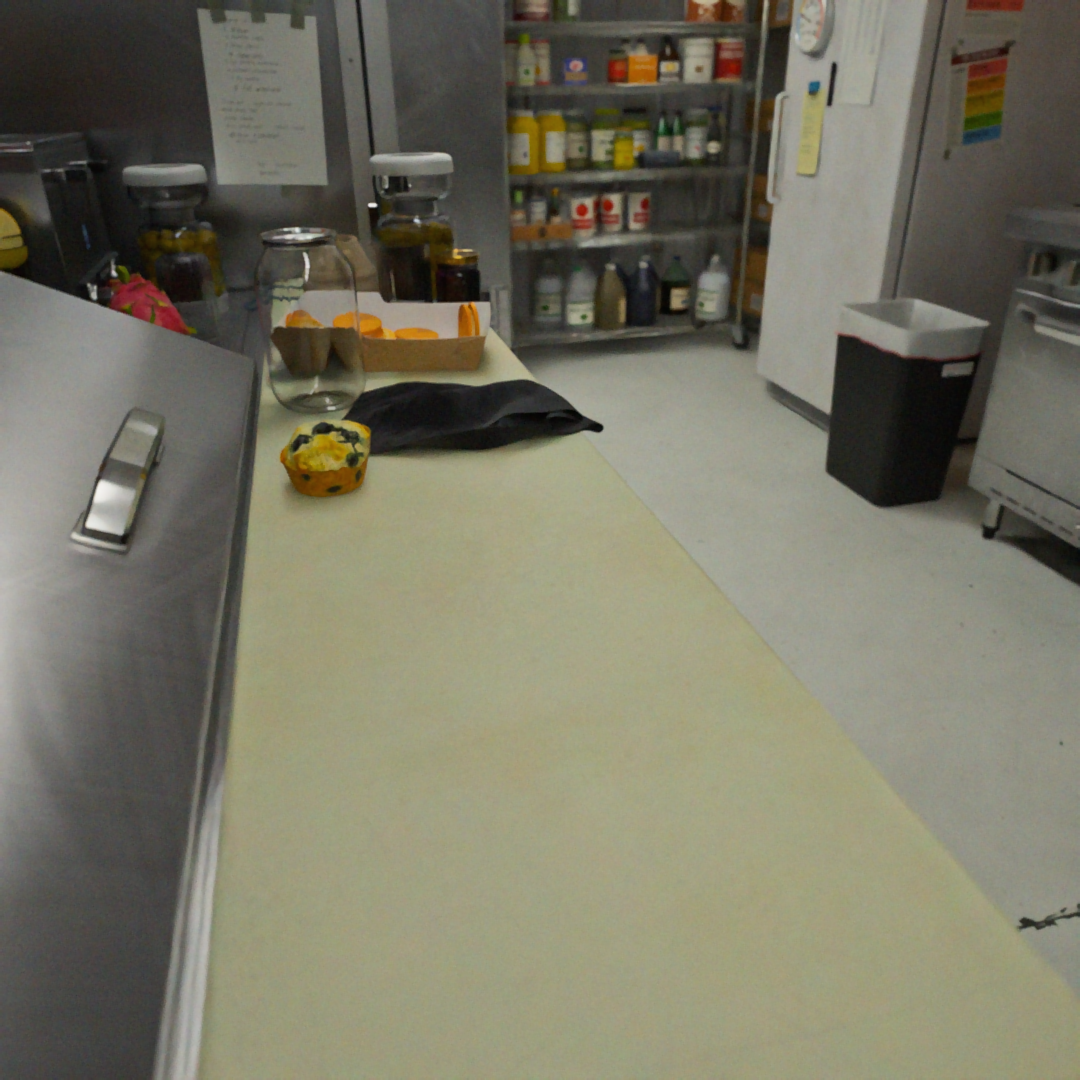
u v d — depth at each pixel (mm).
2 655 364
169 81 1227
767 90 4419
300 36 1240
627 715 398
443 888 313
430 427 732
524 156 3774
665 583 505
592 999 274
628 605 484
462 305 942
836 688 1901
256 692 418
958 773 1660
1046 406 2176
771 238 3422
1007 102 2639
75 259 1034
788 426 3387
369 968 285
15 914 267
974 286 2899
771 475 2958
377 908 306
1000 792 1614
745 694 411
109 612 421
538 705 406
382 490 630
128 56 1202
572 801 351
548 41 3710
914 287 2842
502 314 3710
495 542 554
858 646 2043
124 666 391
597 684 420
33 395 604
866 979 279
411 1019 269
